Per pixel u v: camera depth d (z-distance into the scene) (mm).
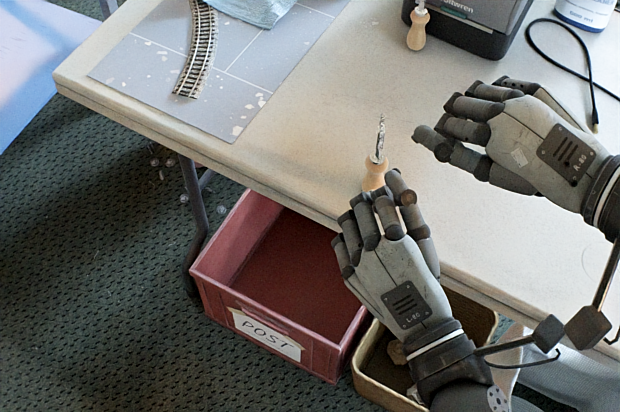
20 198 1706
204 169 1748
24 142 1806
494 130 489
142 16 999
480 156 510
